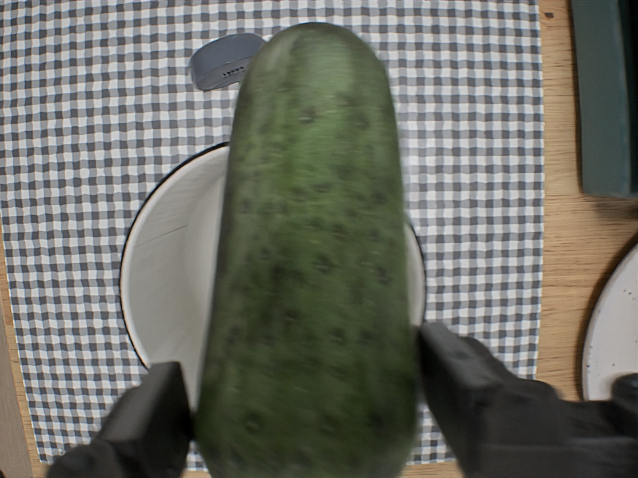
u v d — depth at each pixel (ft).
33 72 1.305
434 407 0.351
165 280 0.886
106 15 1.287
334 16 1.292
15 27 1.286
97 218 1.363
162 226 0.809
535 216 1.367
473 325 1.412
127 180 1.349
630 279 1.349
